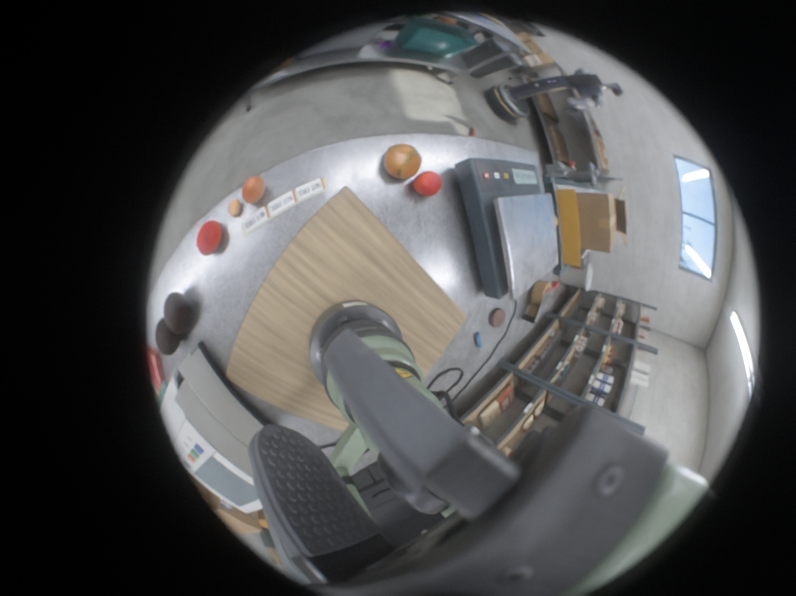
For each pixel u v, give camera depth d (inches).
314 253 9.80
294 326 10.02
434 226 15.34
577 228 29.03
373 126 28.02
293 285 9.40
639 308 81.40
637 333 68.53
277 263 8.27
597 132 43.18
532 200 16.30
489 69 26.09
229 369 6.56
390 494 29.10
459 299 19.50
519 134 58.15
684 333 60.17
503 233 15.03
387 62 15.14
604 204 23.61
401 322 15.54
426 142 11.92
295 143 18.66
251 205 5.75
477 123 44.47
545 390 65.34
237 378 7.09
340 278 11.46
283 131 14.46
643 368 57.14
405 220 13.57
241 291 7.01
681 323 61.26
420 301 16.18
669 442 30.25
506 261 16.49
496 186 14.76
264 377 8.80
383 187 11.53
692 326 53.02
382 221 12.46
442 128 38.75
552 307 118.08
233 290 6.52
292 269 9.09
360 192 10.64
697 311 47.27
